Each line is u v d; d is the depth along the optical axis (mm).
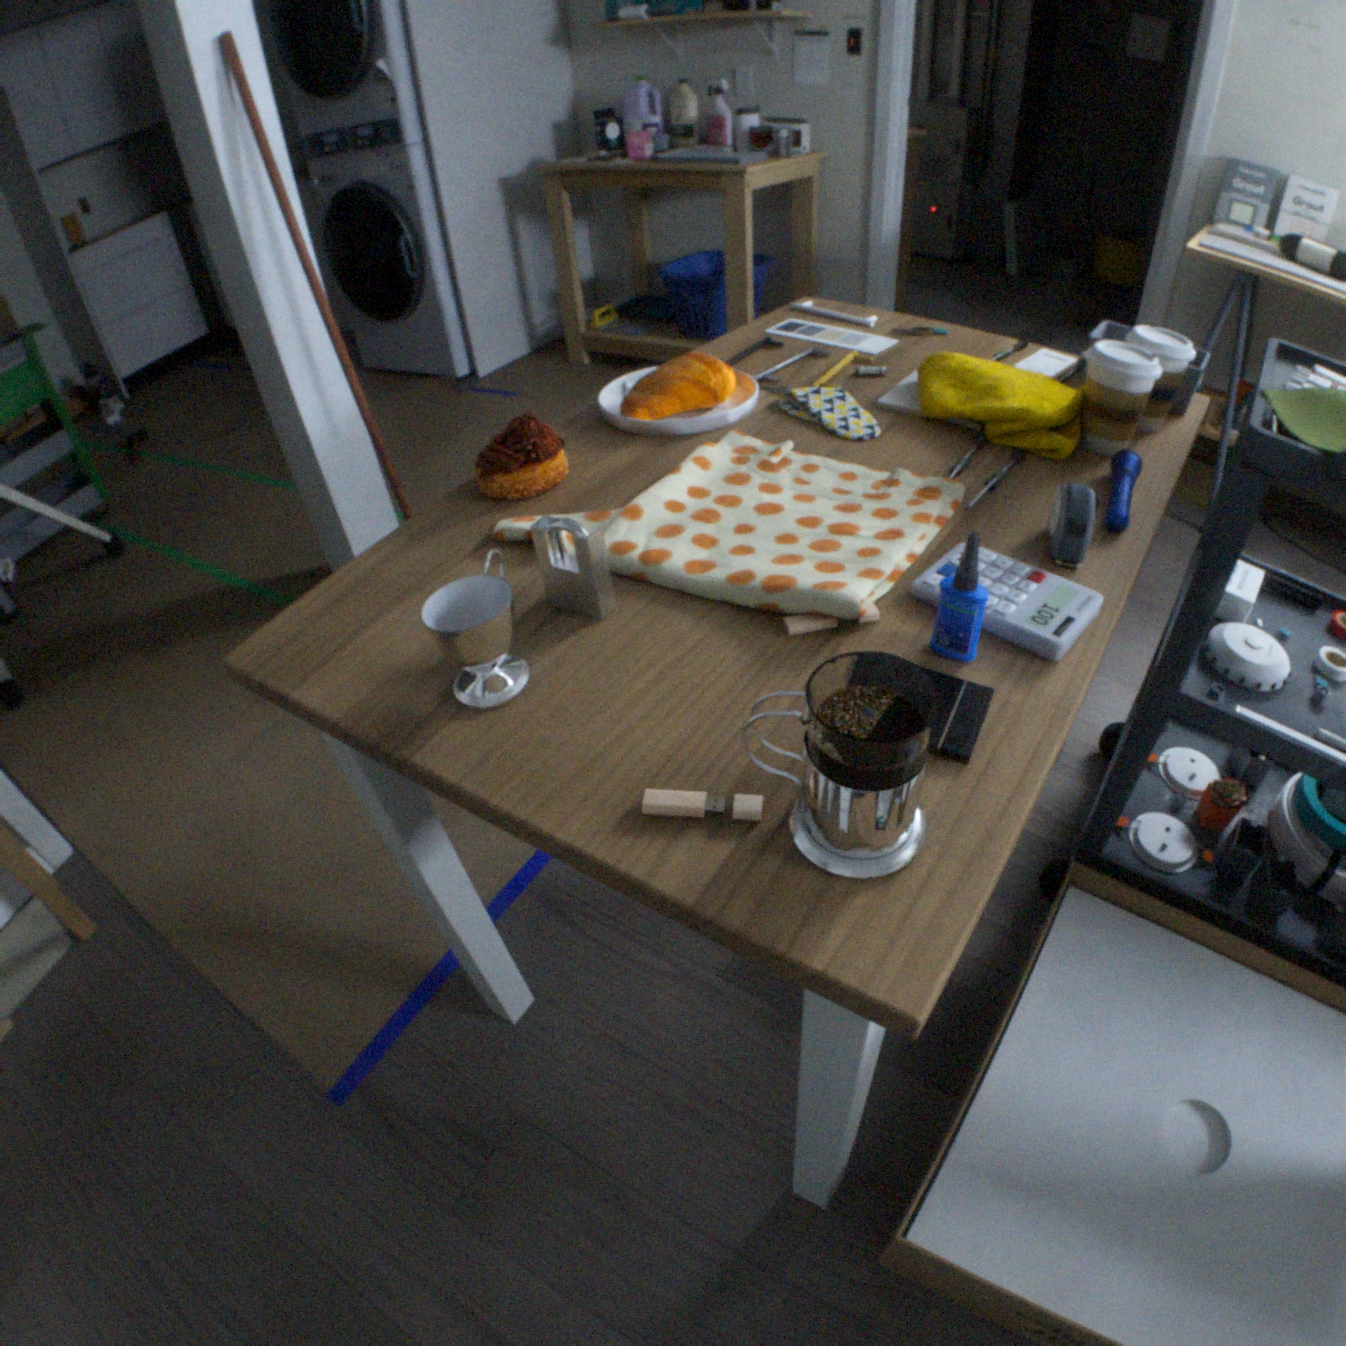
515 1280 1028
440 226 2353
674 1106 1183
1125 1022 1087
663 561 680
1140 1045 1067
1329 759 889
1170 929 1177
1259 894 1184
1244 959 1132
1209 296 2038
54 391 1972
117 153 2783
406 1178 1106
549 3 2033
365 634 659
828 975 467
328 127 2079
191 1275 992
